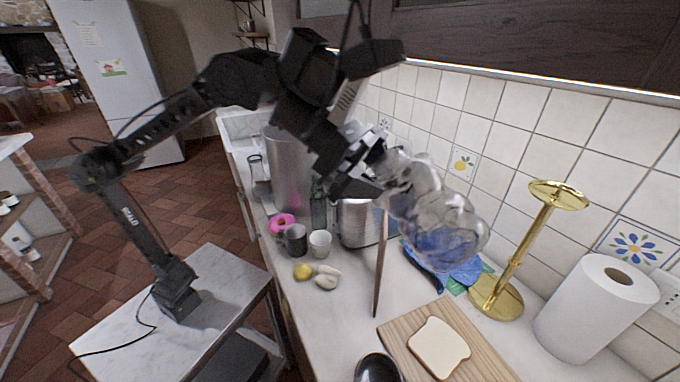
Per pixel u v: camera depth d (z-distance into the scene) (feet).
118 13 7.759
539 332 1.845
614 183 1.557
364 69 0.686
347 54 0.686
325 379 1.667
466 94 2.317
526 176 2.023
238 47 11.623
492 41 0.993
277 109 1.002
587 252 1.787
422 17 1.256
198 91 1.087
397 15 1.398
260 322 4.936
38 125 15.470
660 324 1.522
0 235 4.725
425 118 2.825
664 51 0.627
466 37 1.083
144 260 6.264
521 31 0.897
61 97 17.694
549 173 1.869
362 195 0.961
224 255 3.245
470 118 2.331
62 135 13.914
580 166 1.690
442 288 2.166
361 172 0.943
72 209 8.067
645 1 0.633
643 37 0.652
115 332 2.403
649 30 0.640
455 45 1.138
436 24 1.196
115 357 2.216
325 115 0.998
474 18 1.032
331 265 2.484
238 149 4.902
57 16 7.190
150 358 2.213
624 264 1.541
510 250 2.310
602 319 1.460
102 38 7.854
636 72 0.679
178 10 10.030
